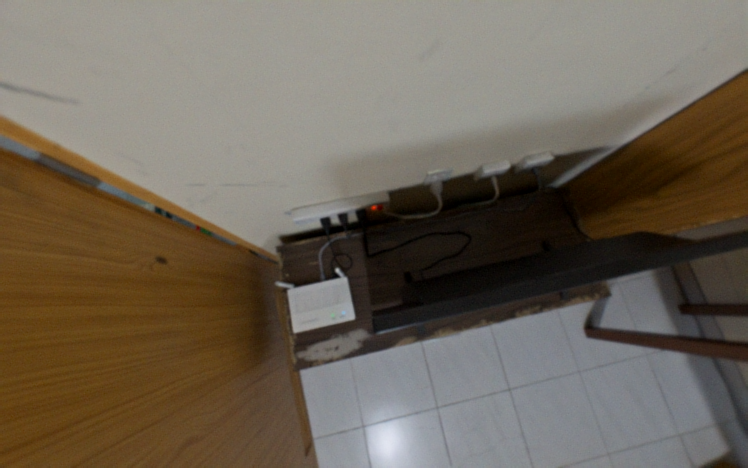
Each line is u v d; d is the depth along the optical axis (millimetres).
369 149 573
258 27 294
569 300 925
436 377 1327
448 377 1328
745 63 570
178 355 568
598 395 1318
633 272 477
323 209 780
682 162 731
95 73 303
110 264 468
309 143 508
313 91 393
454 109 505
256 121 425
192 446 541
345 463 1243
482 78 443
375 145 563
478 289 541
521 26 365
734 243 490
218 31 289
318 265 941
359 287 927
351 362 1338
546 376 1334
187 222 1484
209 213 697
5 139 1243
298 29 305
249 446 736
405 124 517
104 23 260
